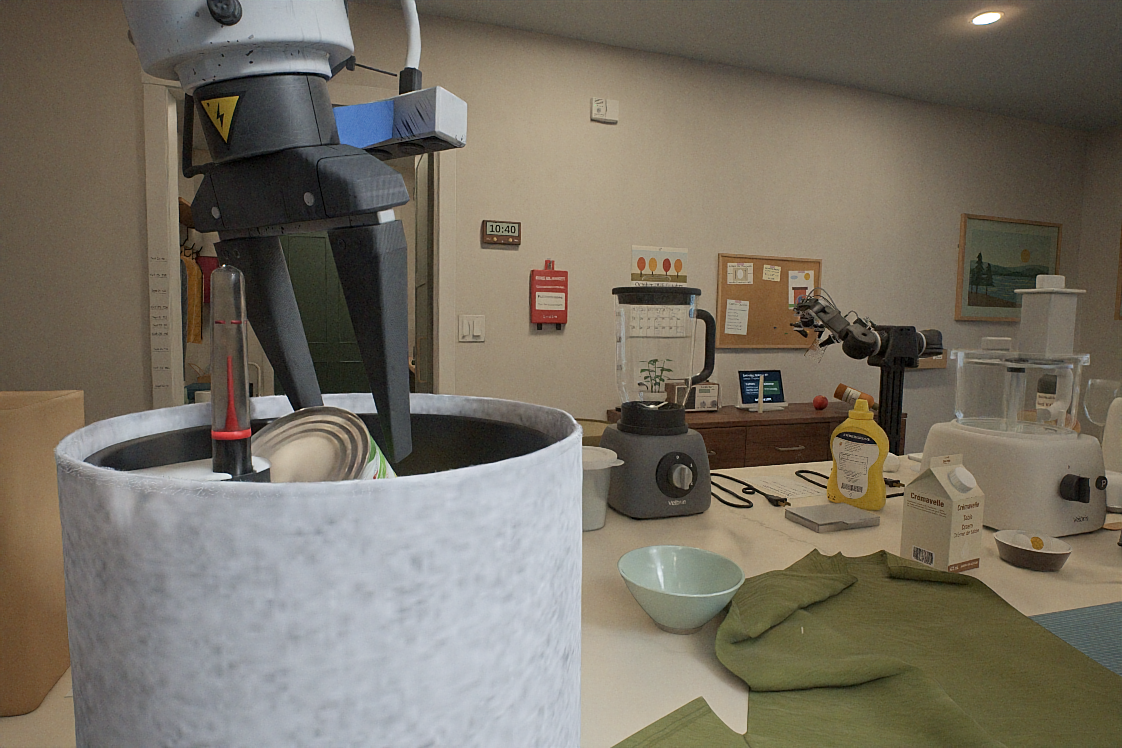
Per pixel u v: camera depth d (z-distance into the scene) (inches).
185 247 170.70
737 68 118.15
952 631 25.02
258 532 7.30
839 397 120.45
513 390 109.10
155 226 89.10
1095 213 149.79
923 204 135.70
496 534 8.62
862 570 31.59
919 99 132.71
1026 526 36.35
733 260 120.68
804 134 124.22
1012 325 147.73
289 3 9.33
